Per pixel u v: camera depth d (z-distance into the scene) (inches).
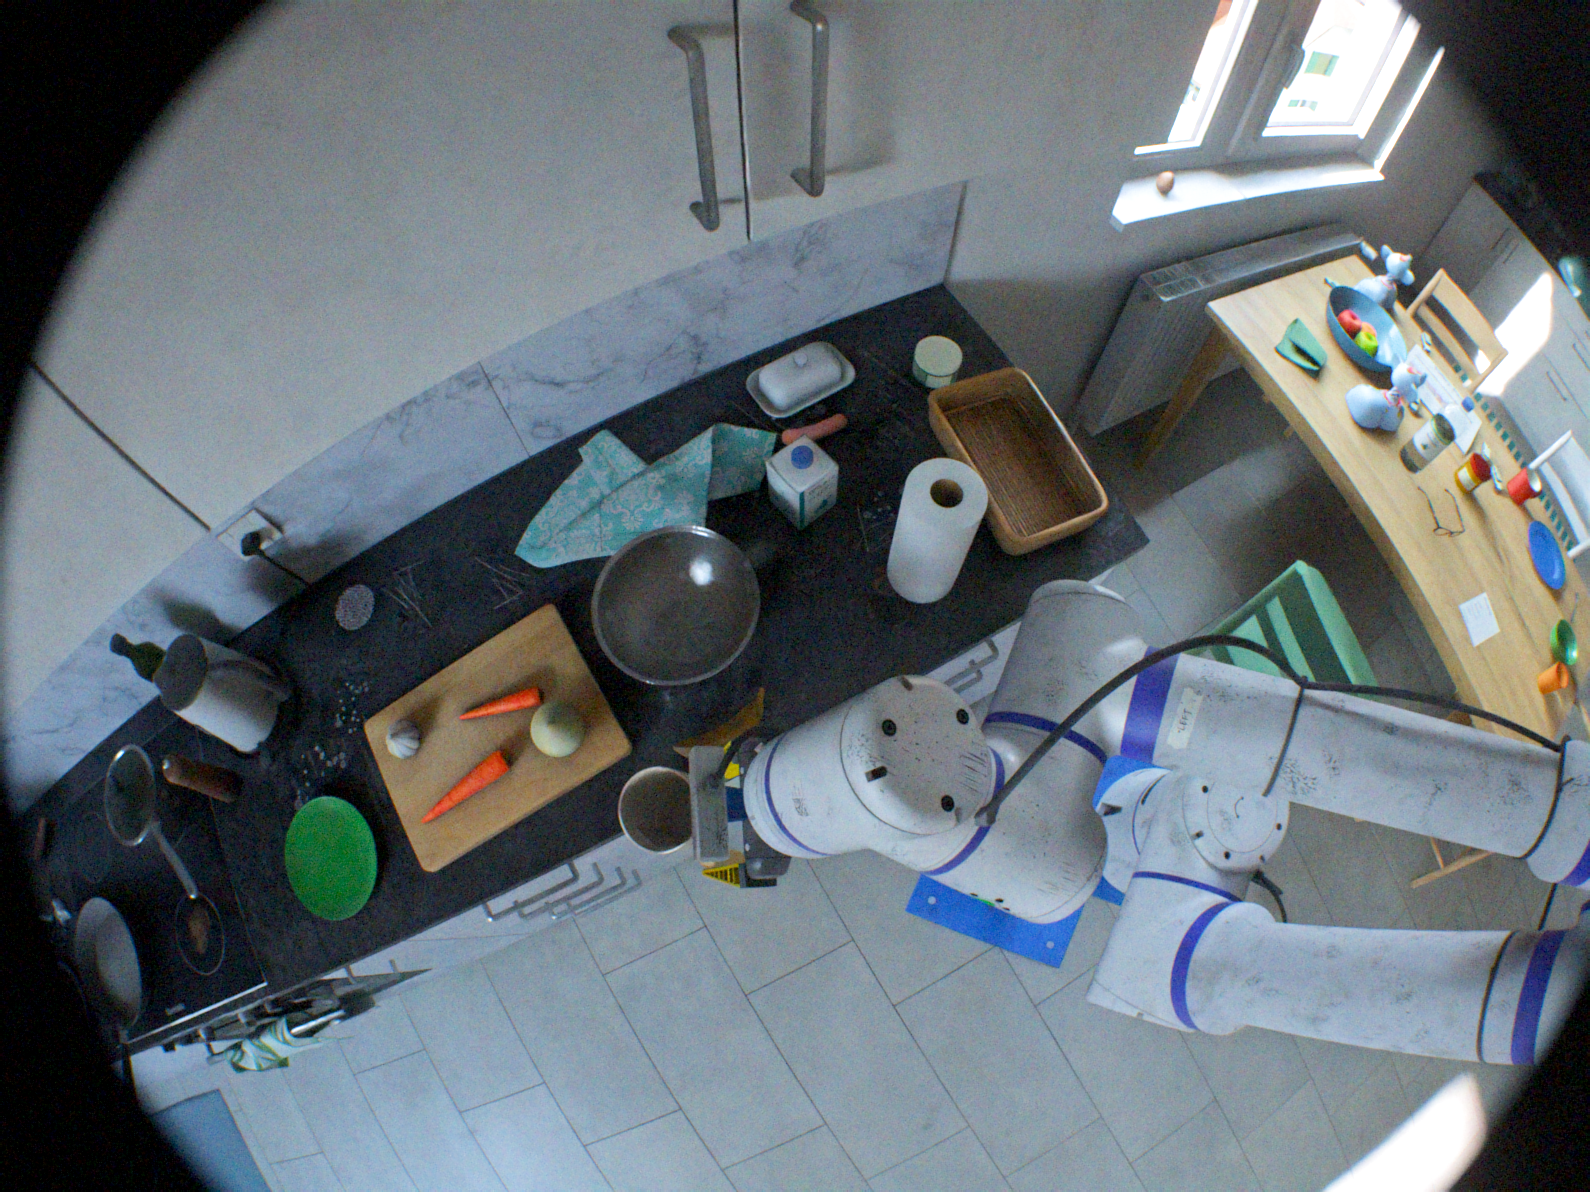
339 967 34.19
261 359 15.37
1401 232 85.93
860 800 17.18
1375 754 16.21
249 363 15.16
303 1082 58.50
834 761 17.71
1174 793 33.47
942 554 36.76
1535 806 13.15
